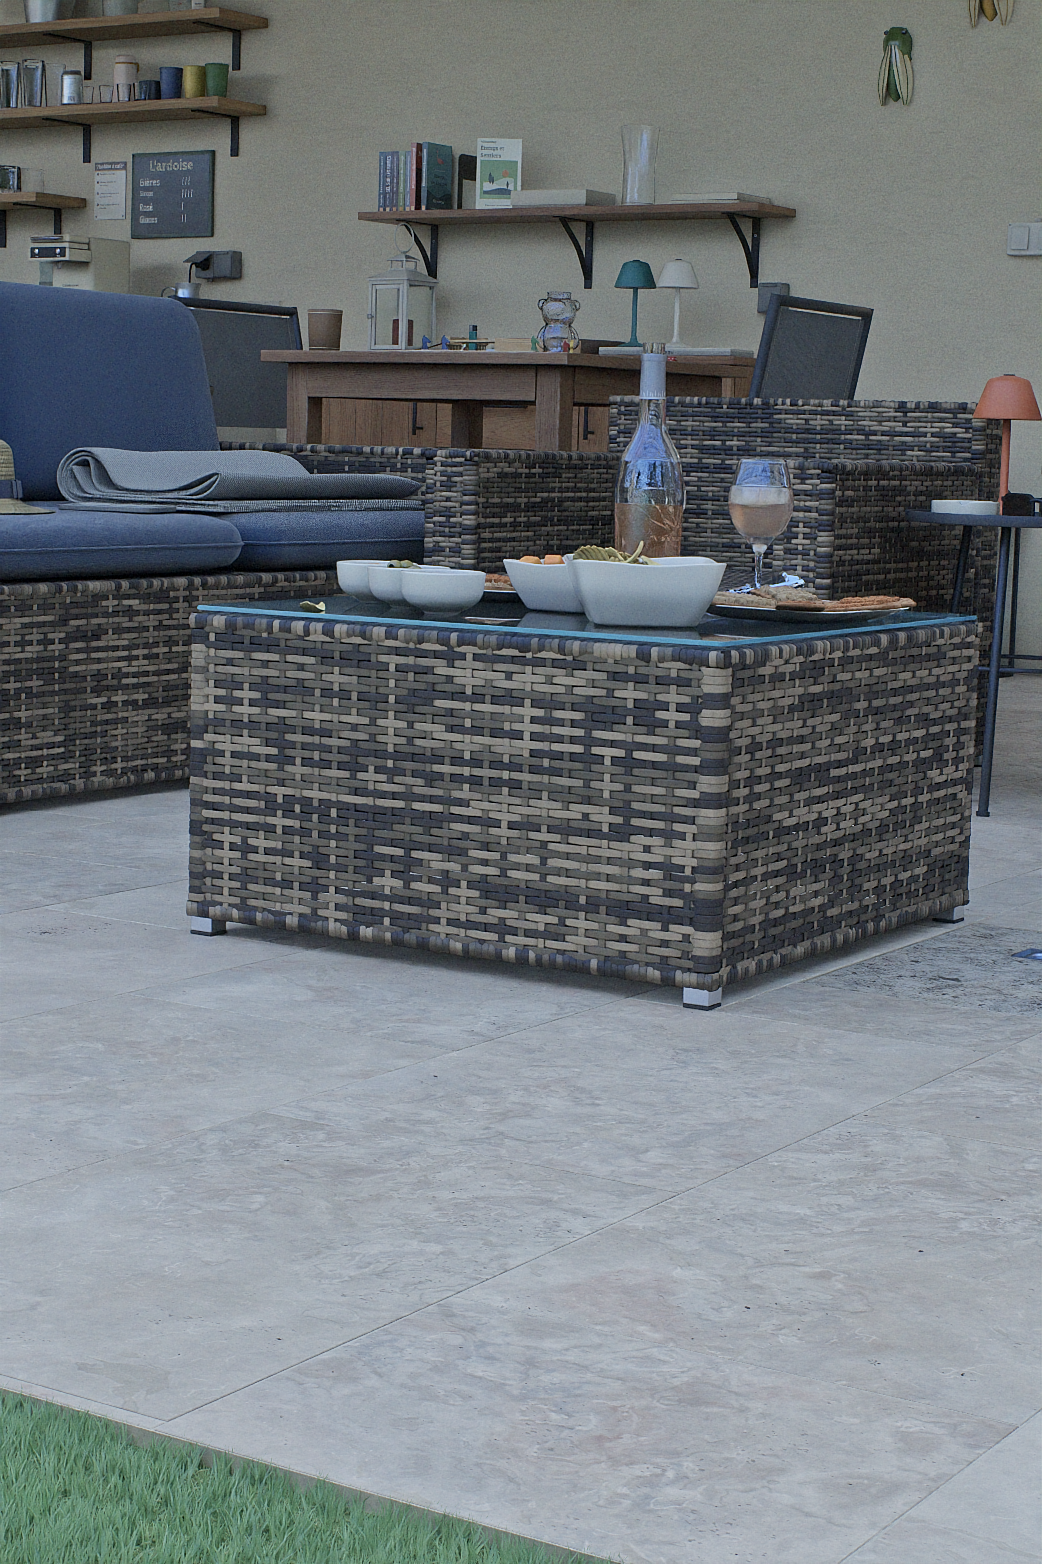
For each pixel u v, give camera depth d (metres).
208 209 8.348
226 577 4.347
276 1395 1.611
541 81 7.687
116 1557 1.377
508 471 4.689
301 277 8.201
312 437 5.657
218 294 8.377
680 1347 1.720
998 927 3.283
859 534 4.373
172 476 4.735
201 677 3.040
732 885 2.760
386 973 2.893
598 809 2.789
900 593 4.798
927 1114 2.342
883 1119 2.320
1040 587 7.024
